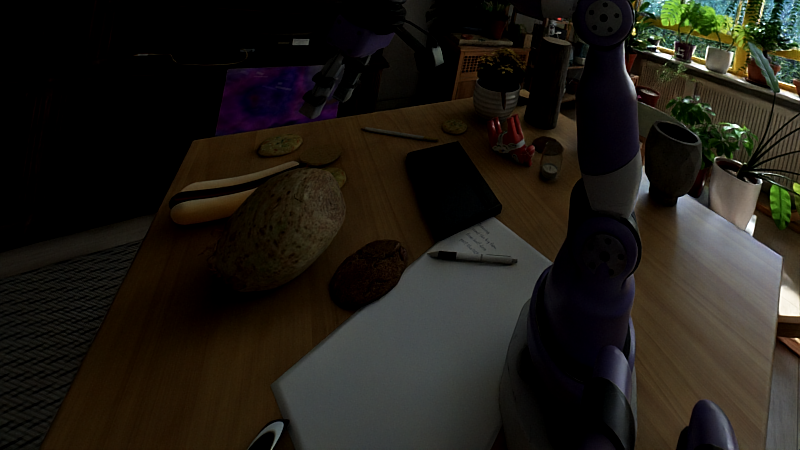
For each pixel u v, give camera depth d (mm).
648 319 393
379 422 258
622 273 255
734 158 2145
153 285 320
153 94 1024
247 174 490
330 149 576
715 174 1483
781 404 883
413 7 2109
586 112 270
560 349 258
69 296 789
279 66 1241
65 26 980
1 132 836
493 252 442
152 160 1052
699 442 107
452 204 496
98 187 973
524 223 509
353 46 299
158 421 235
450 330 335
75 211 942
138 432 228
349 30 298
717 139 1690
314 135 626
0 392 620
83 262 868
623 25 262
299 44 1380
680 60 2484
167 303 307
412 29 2131
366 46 309
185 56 1136
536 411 255
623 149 261
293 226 328
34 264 844
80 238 932
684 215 618
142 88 1004
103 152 963
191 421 238
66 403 235
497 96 804
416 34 2159
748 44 1553
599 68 273
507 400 270
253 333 298
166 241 365
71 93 913
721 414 114
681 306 420
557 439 240
